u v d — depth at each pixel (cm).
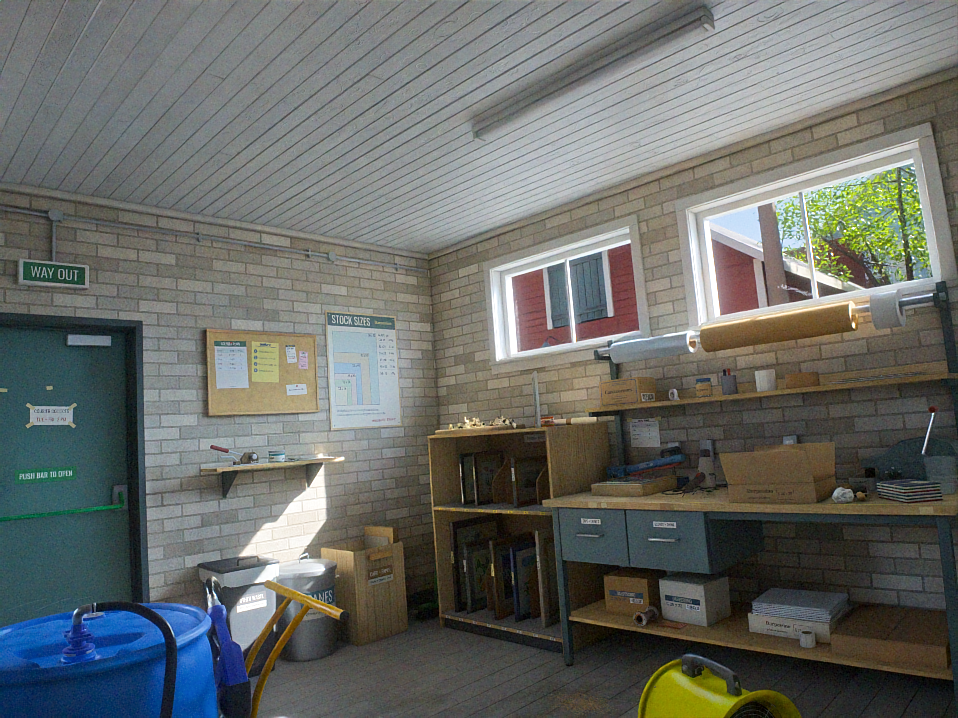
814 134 333.5
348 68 261.1
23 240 339.8
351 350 479.1
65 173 332.5
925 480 268.9
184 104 276.6
